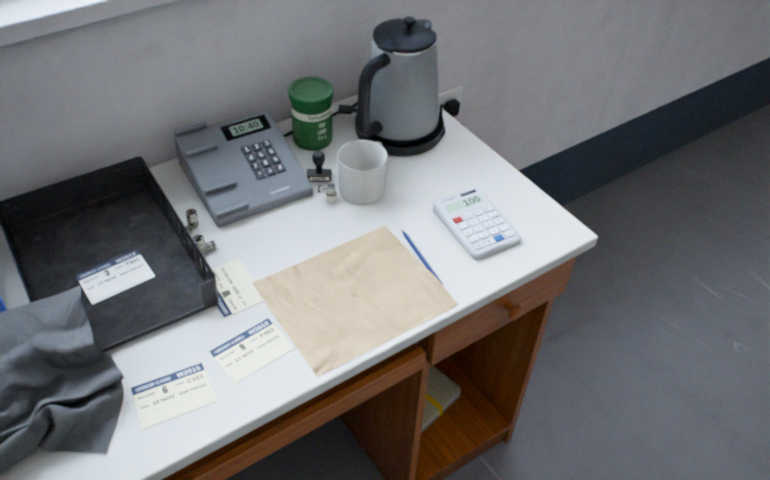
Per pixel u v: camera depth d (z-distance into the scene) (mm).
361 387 1196
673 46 2263
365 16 1495
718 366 2050
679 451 1862
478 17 1687
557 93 2061
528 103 2011
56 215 1288
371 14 1500
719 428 1912
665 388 1993
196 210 1268
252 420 1024
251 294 1182
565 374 2013
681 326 2146
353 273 1221
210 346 1109
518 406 1741
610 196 2537
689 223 2455
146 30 1242
